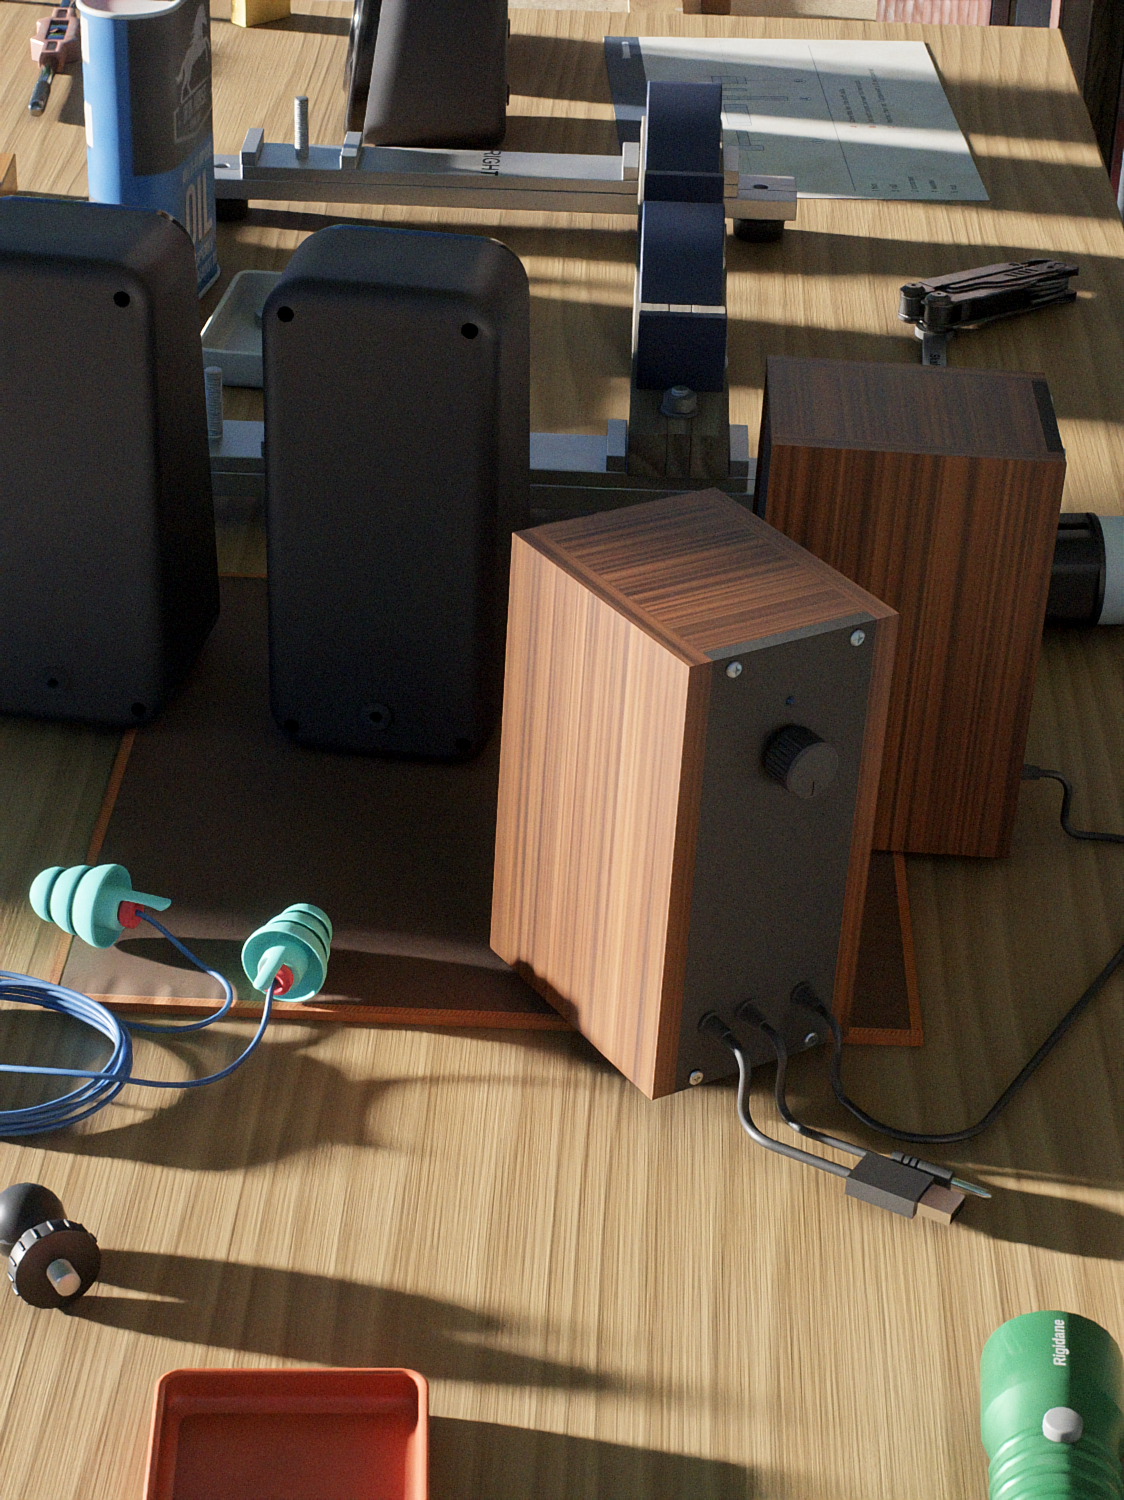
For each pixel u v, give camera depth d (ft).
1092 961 3.903
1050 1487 2.929
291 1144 3.545
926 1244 3.424
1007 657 3.933
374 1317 3.297
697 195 5.364
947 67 6.872
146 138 5.362
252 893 3.960
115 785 4.174
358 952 3.853
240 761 4.236
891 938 3.911
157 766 4.219
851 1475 3.114
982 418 3.904
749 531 3.598
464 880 3.998
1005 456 3.811
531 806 3.667
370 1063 3.680
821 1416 3.186
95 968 3.809
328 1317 3.295
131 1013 3.753
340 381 3.975
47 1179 3.479
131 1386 3.196
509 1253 3.392
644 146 5.819
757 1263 3.389
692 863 3.448
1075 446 5.203
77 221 4.077
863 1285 3.362
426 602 4.104
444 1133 3.570
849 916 3.621
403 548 4.072
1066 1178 3.530
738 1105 3.550
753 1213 3.461
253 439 4.856
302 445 4.026
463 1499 3.071
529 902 3.722
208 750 4.258
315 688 4.193
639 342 4.841
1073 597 4.569
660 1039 3.546
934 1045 3.741
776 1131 3.589
